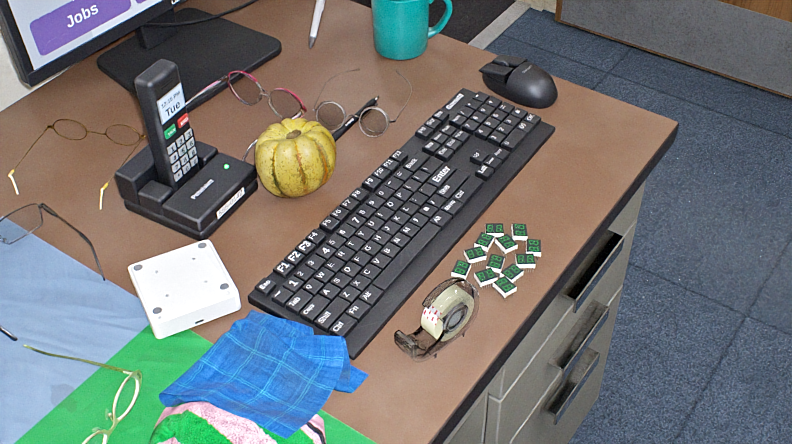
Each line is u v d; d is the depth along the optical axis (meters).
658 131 1.219
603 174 1.161
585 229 1.094
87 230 1.107
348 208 1.092
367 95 1.284
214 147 1.141
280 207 1.129
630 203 1.277
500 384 1.108
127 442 0.900
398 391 0.937
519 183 1.152
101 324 1.004
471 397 0.946
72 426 0.913
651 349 1.894
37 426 0.914
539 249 1.049
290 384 0.930
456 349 0.973
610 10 2.602
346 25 1.408
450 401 0.928
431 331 0.944
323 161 1.085
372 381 0.946
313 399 0.923
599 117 1.241
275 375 0.933
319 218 1.114
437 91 1.288
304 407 0.913
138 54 1.338
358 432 0.903
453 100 1.247
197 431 0.859
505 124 1.203
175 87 1.035
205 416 0.868
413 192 1.116
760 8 2.353
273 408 0.904
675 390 1.822
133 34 1.400
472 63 1.333
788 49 2.373
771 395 1.810
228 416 0.873
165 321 0.968
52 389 0.945
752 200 2.197
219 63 1.319
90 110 1.270
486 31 2.709
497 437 1.185
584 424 1.771
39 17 1.109
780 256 2.069
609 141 1.206
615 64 2.590
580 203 1.125
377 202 1.100
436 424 0.909
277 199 1.139
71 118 1.259
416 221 1.080
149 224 1.112
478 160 1.156
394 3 1.272
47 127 1.216
